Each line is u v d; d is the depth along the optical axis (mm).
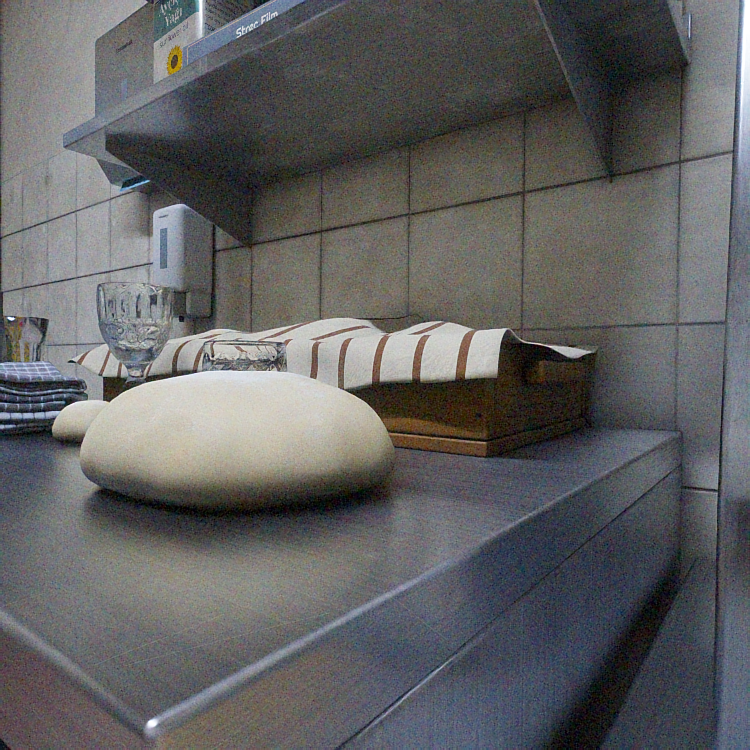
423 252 900
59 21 1704
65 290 1692
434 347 471
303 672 151
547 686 306
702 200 659
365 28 599
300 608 173
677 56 647
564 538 324
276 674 143
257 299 1150
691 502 669
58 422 522
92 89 1579
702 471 662
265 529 255
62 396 595
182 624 162
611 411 724
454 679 220
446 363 457
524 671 279
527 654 282
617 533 424
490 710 248
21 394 572
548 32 534
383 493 329
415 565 211
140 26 1173
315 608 173
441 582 210
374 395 525
